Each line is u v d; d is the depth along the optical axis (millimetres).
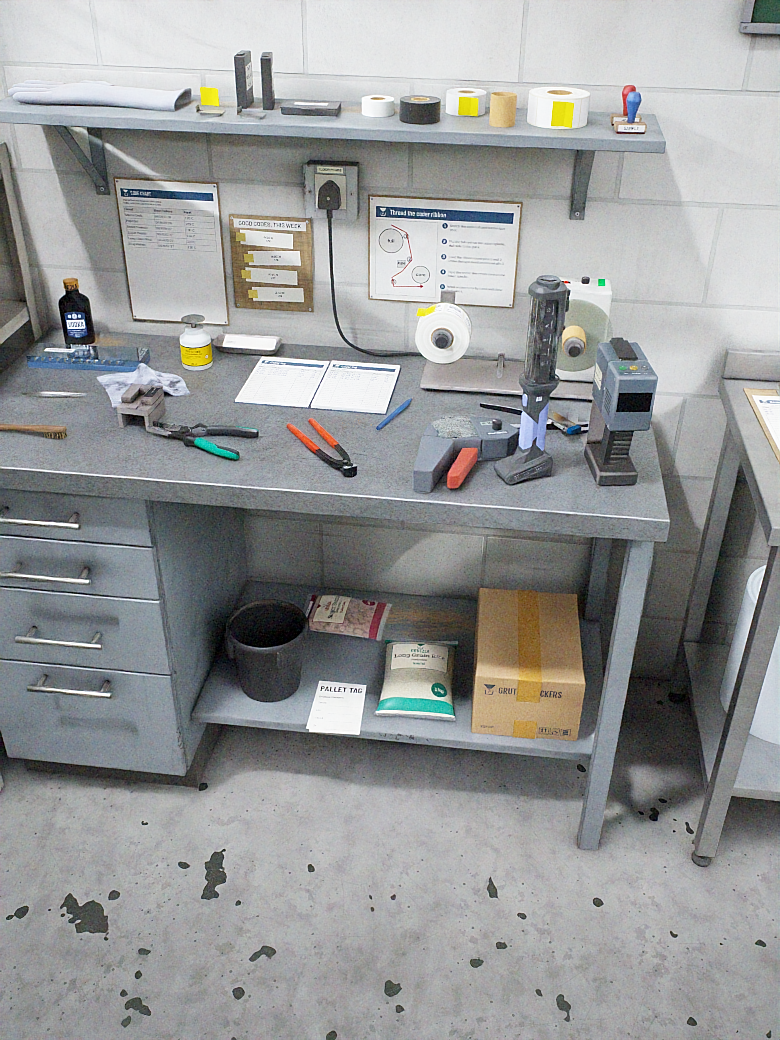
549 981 1890
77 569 1886
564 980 1892
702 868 2107
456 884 2064
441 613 2451
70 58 1942
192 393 1994
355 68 1887
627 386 1594
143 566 1863
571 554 2413
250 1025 1810
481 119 1803
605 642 2544
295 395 1979
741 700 1858
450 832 2174
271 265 2111
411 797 2253
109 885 2050
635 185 1938
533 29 1815
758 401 1995
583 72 1843
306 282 2122
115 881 2058
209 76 1928
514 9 1802
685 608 2457
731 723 1892
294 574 2550
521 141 1711
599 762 2000
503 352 2156
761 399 2002
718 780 1974
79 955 1920
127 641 1969
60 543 1857
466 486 1715
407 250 2058
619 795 2267
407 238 2044
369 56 1873
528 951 1941
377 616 2390
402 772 2314
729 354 2060
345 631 2356
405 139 1732
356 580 2536
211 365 2099
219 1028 1805
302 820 2195
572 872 2093
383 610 2423
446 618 2435
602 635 2533
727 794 1991
